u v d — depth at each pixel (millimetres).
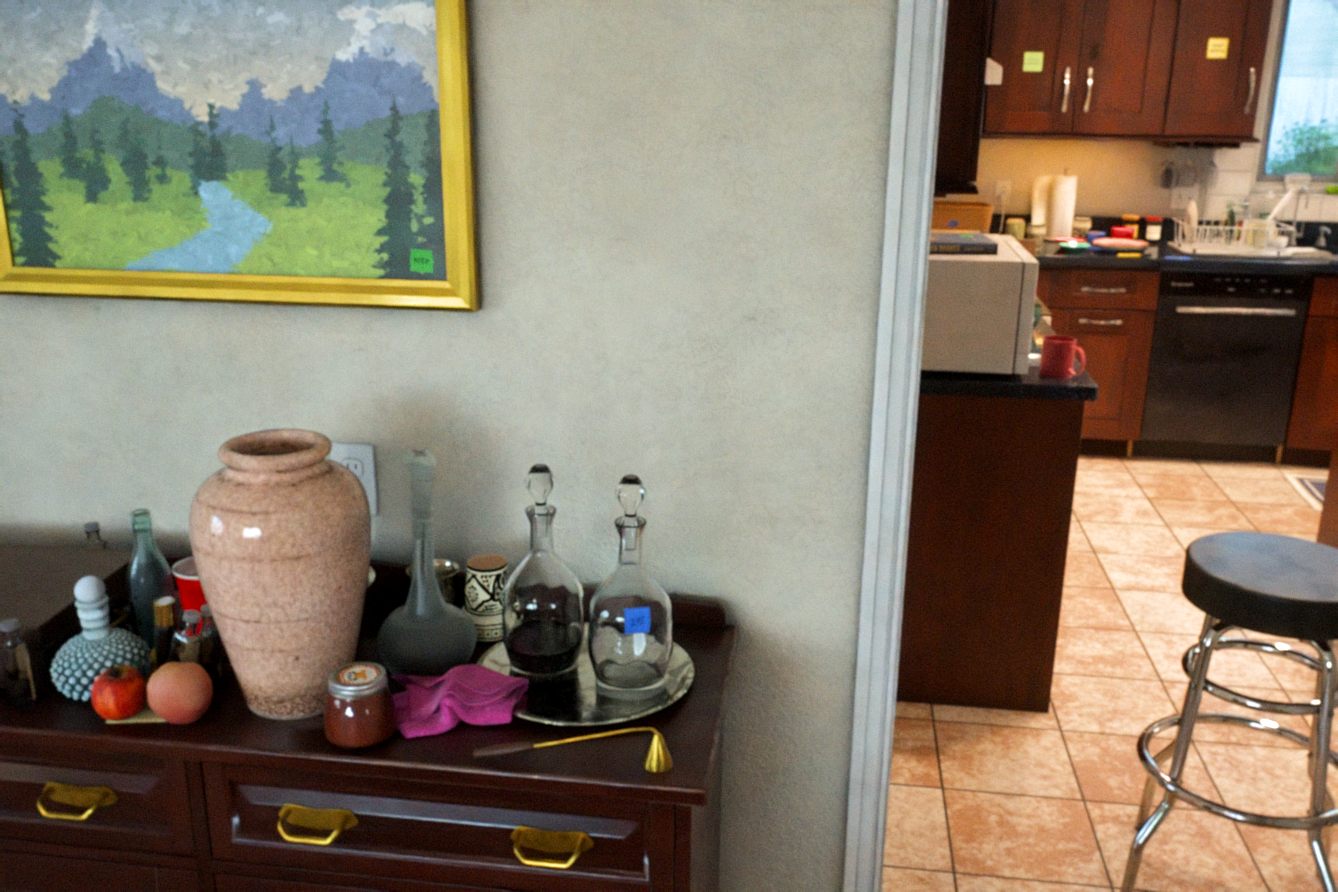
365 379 1836
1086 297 5270
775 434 1770
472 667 1627
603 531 1853
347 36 1674
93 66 1738
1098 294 5262
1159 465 5431
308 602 1486
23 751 1571
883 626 1824
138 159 1770
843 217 1665
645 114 1663
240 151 1744
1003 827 2818
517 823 1499
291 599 1475
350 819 1527
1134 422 5397
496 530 1879
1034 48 5300
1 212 1818
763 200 1674
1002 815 2864
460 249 1727
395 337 1810
